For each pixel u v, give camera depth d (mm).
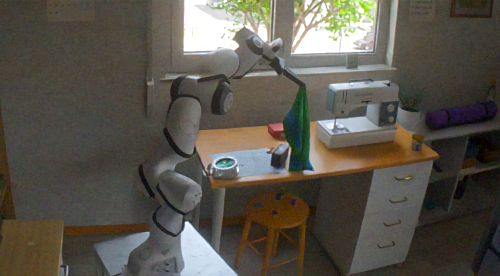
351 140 2230
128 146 2672
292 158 2049
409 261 2351
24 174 2654
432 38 2714
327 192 2568
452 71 2797
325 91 2717
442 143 2755
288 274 2382
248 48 1866
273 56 1952
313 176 2021
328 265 2422
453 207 2695
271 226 2143
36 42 2466
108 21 2478
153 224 1549
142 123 2644
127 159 2692
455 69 2797
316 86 2701
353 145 2241
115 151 2672
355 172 2046
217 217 2055
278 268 2440
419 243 2498
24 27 2439
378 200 2130
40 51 2480
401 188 2131
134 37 2514
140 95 2600
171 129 1512
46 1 2417
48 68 2508
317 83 2697
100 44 2504
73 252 2614
